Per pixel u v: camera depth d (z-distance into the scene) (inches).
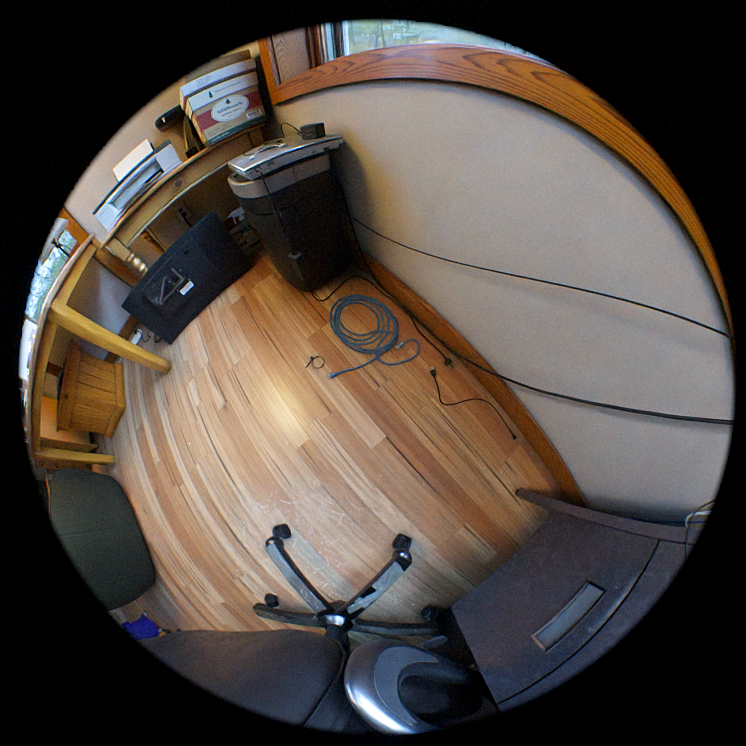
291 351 27.20
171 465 22.23
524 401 20.51
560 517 12.01
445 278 18.87
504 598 8.63
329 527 21.02
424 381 25.86
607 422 10.51
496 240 11.28
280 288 30.34
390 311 28.39
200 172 12.40
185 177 11.18
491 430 24.00
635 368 6.54
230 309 29.68
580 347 10.53
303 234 19.64
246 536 20.03
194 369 26.81
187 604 12.35
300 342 27.53
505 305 14.96
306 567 19.15
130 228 9.45
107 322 21.15
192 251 20.70
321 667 2.38
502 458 22.95
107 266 13.83
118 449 21.78
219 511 20.83
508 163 6.00
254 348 27.47
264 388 25.83
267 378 26.20
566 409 14.92
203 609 13.01
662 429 4.78
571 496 19.03
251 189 11.88
